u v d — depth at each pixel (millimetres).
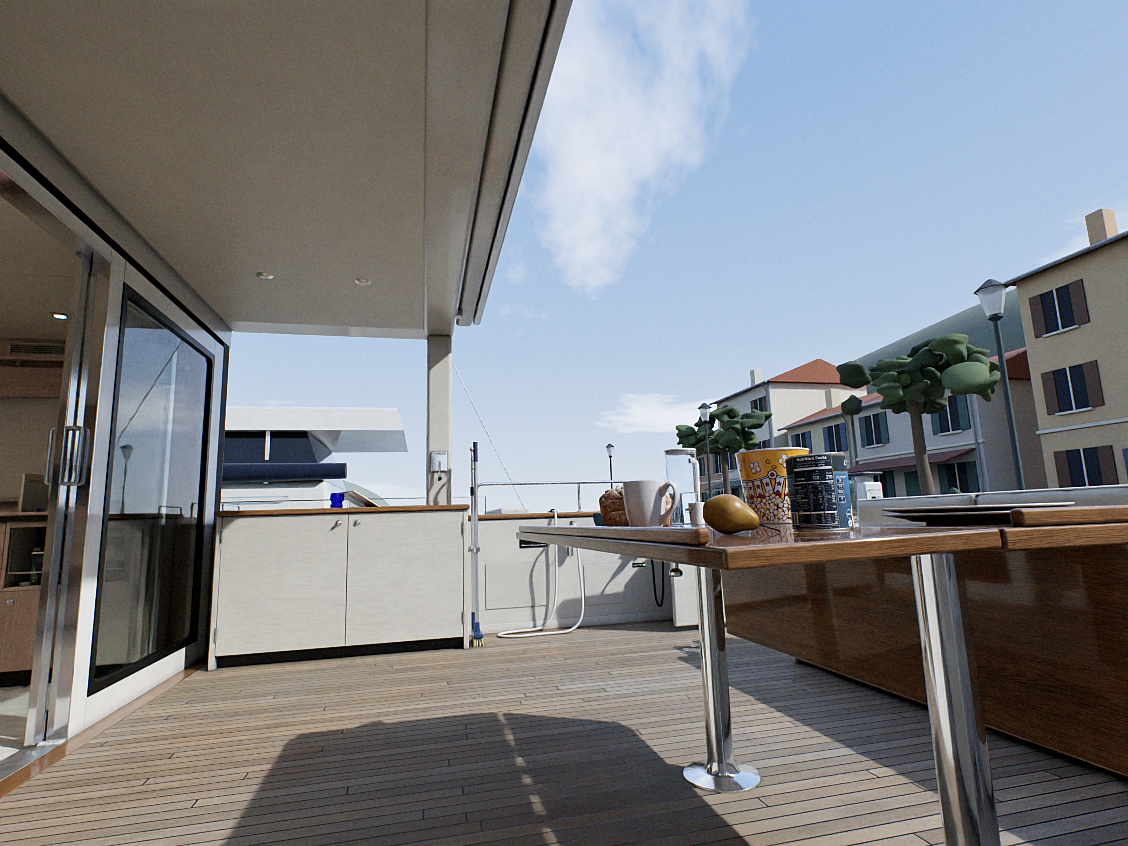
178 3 1504
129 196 2356
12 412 3509
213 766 1885
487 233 2883
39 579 3045
